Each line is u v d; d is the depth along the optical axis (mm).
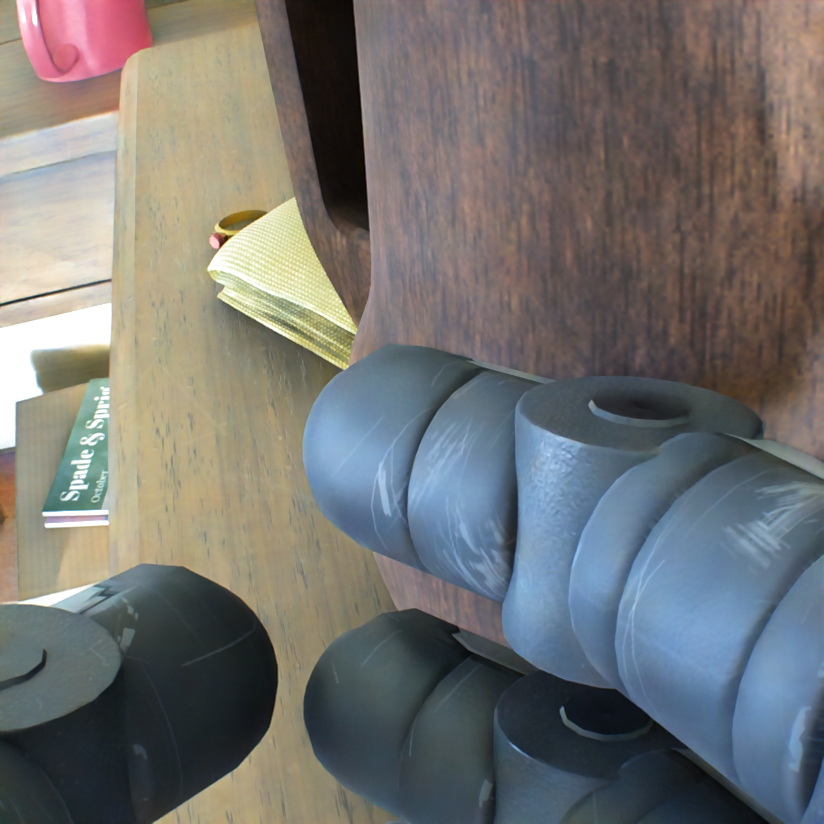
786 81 107
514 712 111
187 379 336
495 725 110
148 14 804
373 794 121
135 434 319
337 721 122
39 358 1418
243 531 285
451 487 104
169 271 383
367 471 110
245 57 524
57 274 759
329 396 116
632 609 85
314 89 216
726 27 106
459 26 123
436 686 119
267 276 338
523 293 134
